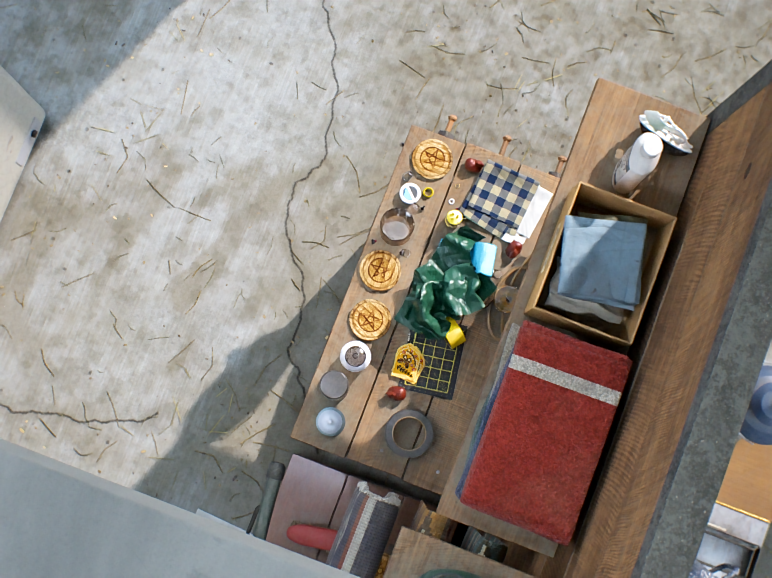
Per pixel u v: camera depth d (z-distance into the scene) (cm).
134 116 390.3
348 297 297.8
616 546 189.2
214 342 382.2
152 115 390.4
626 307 224.4
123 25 393.8
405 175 301.4
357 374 295.7
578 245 224.1
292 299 384.0
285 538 333.2
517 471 214.7
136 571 98.3
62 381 380.4
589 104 241.3
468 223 300.1
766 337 173.0
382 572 331.5
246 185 388.0
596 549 202.0
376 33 394.1
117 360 381.3
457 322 297.3
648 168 220.3
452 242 295.3
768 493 297.1
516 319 236.2
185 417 379.5
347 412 294.6
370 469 378.1
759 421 257.7
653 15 395.6
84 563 98.4
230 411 379.8
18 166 378.3
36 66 392.0
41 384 380.3
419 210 300.4
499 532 231.6
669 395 192.3
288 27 394.1
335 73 392.5
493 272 298.8
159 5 394.6
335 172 388.8
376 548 242.3
